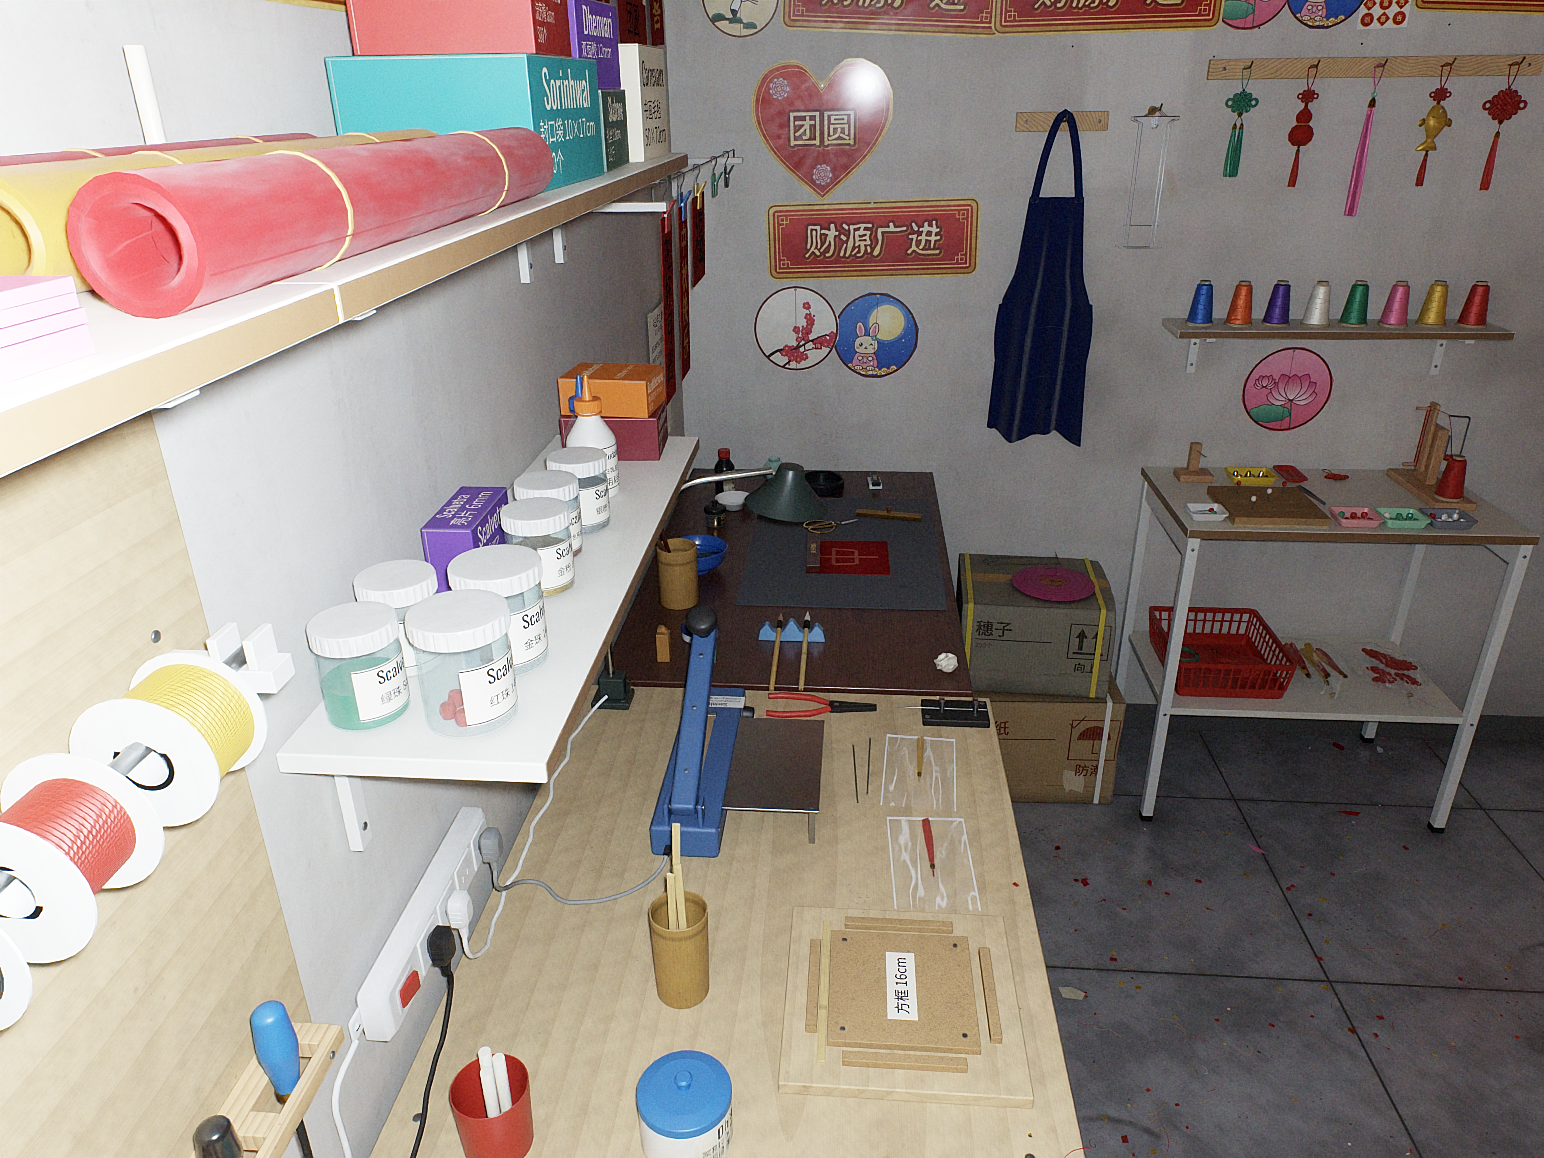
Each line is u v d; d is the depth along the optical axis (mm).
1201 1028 2024
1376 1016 2045
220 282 385
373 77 809
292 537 827
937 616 1951
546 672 903
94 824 475
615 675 1630
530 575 868
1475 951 2194
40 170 402
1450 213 2358
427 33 804
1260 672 2465
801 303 2555
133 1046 619
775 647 1810
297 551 835
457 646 773
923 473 2674
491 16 800
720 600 2024
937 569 2134
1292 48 2250
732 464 2507
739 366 2635
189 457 697
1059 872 2430
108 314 391
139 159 459
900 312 2546
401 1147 959
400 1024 964
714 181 2092
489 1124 904
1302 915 2295
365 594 863
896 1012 1062
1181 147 2347
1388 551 2697
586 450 1187
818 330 2579
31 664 535
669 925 1053
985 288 2508
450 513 1054
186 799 549
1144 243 2437
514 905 1243
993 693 2577
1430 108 2276
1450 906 2315
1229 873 2420
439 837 1141
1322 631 2804
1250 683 2523
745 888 1264
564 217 797
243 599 762
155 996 638
